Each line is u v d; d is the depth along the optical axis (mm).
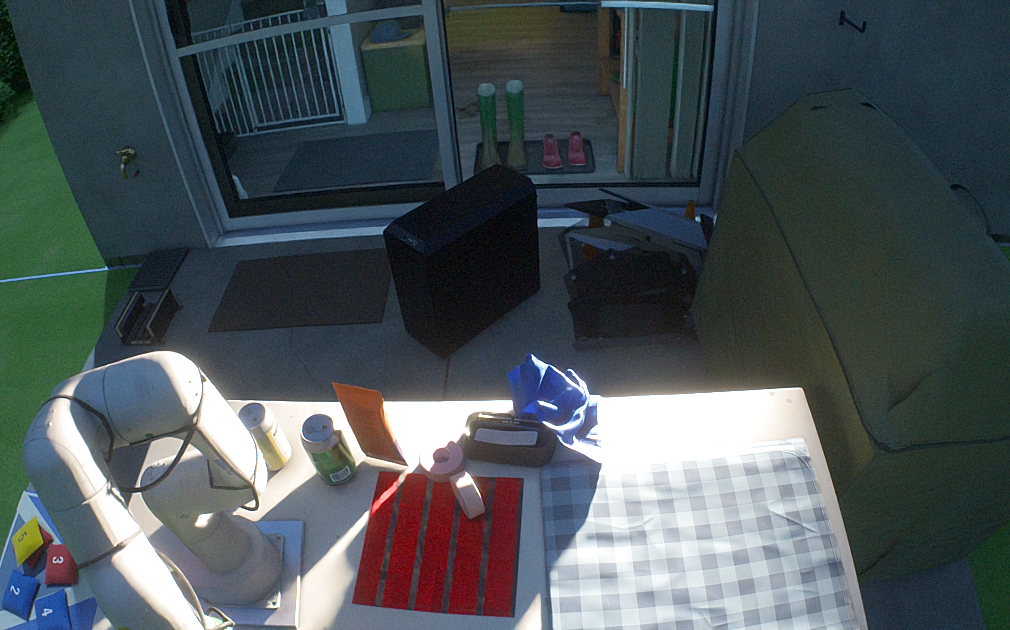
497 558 854
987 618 1294
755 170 1426
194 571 751
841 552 801
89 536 409
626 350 2135
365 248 2641
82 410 446
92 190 2487
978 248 887
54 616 1230
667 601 780
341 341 2241
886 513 1006
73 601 1305
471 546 869
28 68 1980
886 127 1204
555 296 2352
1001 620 1272
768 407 1016
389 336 2247
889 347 917
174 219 2632
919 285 910
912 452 860
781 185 1326
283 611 785
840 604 732
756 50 2057
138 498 930
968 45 1877
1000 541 1471
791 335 1215
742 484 903
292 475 970
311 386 2090
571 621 772
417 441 1014
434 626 780
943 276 877
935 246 926
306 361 2177
